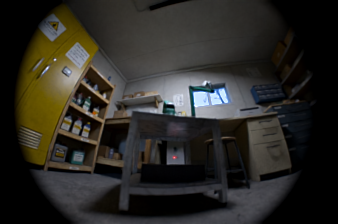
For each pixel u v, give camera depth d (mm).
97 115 1654
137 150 1027
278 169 769
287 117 1067
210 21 1589
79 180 780
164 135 1107
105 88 1995
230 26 1610
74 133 1157
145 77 2870
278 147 868
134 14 1529
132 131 588
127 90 2880
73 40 1081
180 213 421
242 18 1435
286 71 1503
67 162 1128
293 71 1341
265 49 1869
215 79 2262
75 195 444
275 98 1537
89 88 1413
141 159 1391
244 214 317
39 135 686
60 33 891
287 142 940
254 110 1326
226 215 348
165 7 1438
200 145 1657
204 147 1624
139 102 2435
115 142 2180
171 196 703
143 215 387
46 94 796
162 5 1361
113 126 2033
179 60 2410
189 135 1090
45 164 710
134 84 2919
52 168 888
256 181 849
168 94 2413
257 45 1834
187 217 376
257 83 1920
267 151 897
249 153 1069
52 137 853
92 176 1095
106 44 2015
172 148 1339
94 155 1343
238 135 1418
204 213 402
